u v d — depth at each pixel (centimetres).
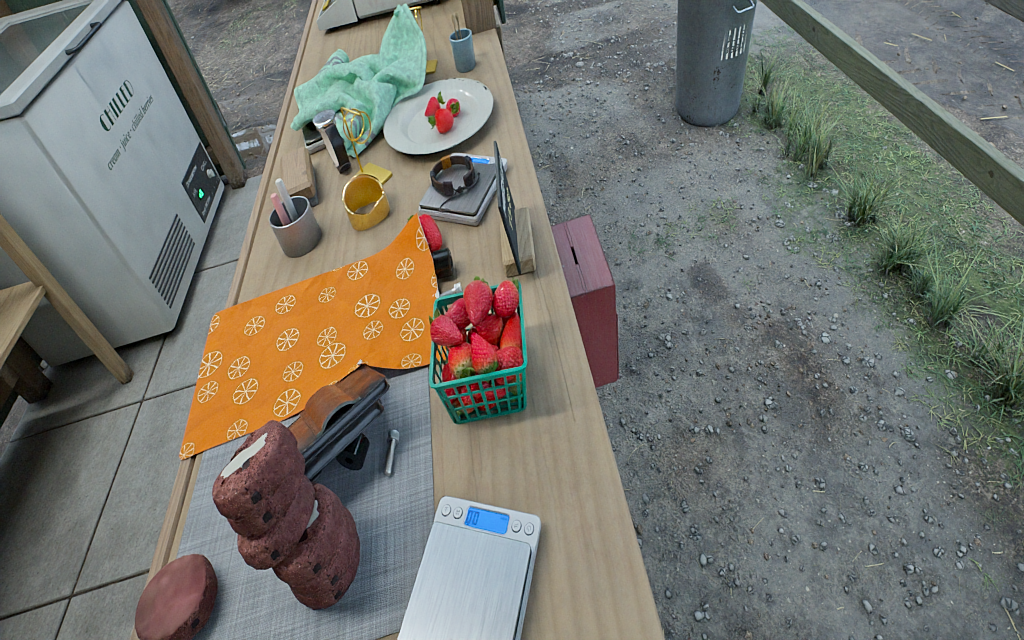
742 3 211.9
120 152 197.5
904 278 176.1
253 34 414.1
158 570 51.6
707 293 185.7
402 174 86.6
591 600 43.8
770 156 225.0
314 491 45.2
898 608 121.0
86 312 197.8
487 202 77.0
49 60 171.7
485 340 52.0
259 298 73.3
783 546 132.7
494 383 52.2
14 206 171.1
